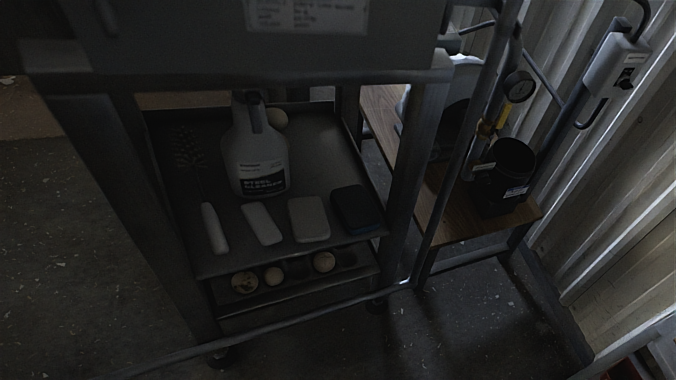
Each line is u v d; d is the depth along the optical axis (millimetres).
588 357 1402
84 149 440
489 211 1156
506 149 1137
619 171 1114
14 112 1085
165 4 364
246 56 434
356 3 445
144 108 1229
